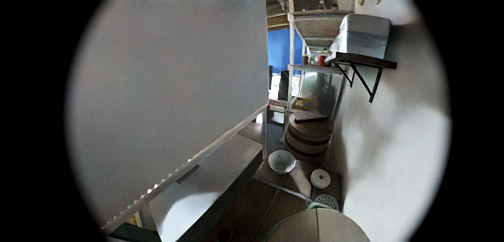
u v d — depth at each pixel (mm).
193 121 316
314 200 332
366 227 118
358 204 197
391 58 167
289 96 1011
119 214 102
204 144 375
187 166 334
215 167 822
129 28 95
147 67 161
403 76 128
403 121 129
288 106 1070
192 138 324
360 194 212
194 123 321
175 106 252
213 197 585
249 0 337
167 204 476
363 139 314
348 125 512
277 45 2059
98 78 76
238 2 299
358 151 329
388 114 189
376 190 155
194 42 241
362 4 254
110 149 112
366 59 201
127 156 148
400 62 132
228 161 884
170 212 433
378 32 147
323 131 569
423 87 72
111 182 104
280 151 545
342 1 568
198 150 354
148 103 185
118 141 129
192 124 315
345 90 668
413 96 101
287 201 350
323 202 315
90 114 72
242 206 342
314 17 573
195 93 299
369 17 141
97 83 76
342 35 255
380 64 180
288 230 115
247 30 401
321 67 722
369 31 163
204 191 619
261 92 657
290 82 937
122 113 134
